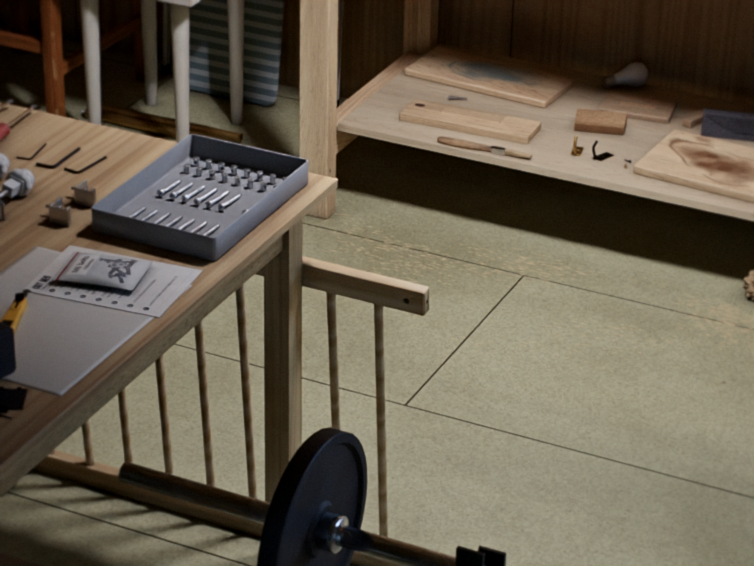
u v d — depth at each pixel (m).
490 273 4.760
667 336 4.534
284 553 2.418
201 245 3.202
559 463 4.110
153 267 3.187
